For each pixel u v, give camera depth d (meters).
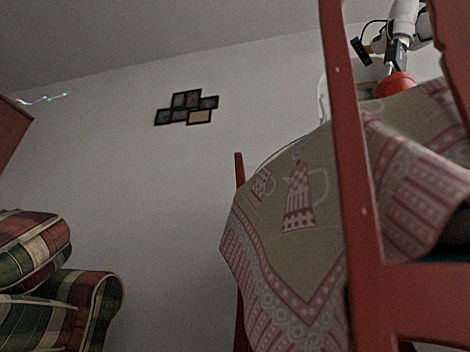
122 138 1.964
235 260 0.673
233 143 1.680
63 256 1.138
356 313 0.275
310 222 0.480
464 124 0.347
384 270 0.287
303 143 0.562
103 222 1.640
